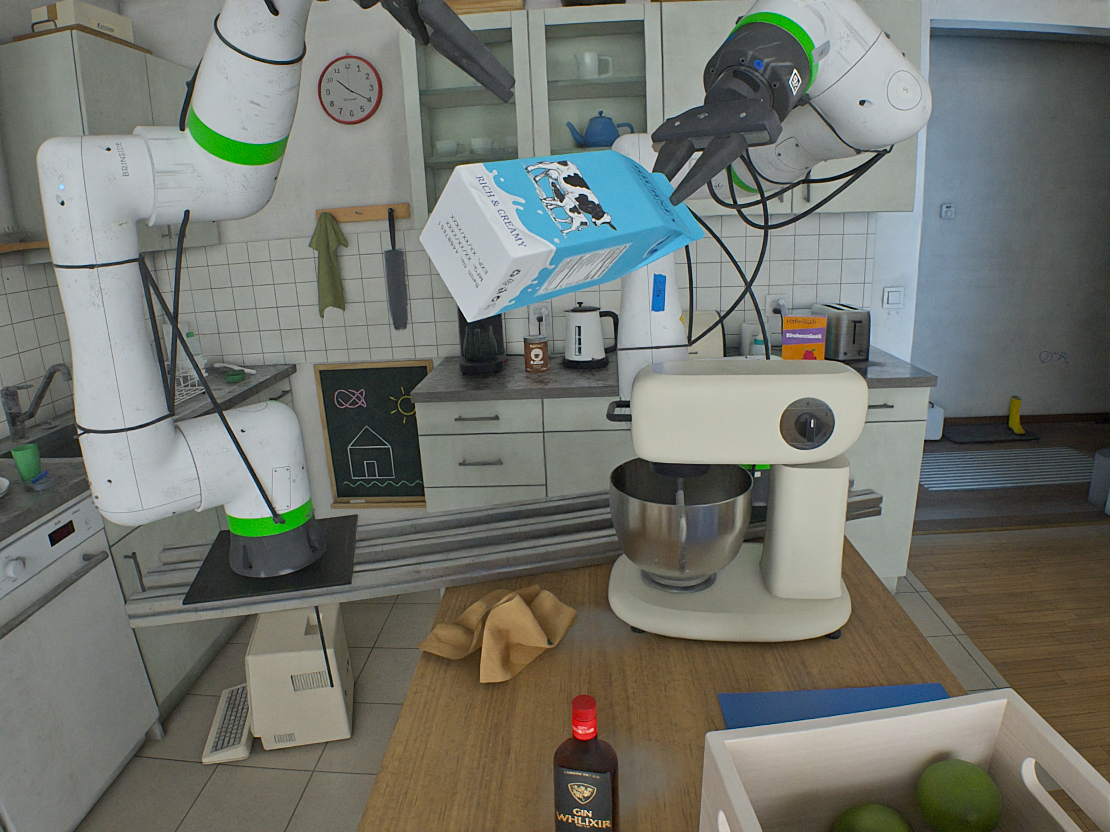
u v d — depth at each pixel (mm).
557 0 2447
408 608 2635
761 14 644
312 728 1899
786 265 2676
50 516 1517
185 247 2543
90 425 805
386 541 1117
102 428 806
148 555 1909
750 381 826
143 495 855
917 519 3127
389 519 1202
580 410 2311
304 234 2762
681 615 879
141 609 942
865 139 727
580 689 797
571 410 2313
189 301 2866
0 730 1302
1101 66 3702
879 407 2204
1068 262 4069
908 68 678
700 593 924
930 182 3996
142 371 824
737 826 422
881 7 2077
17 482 1582
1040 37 3632
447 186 459
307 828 1619
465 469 2399
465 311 491
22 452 1559
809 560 881
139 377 820
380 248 2754
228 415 964
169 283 2847
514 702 779
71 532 1578
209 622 2216
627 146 1091
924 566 2706
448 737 727
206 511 2238
